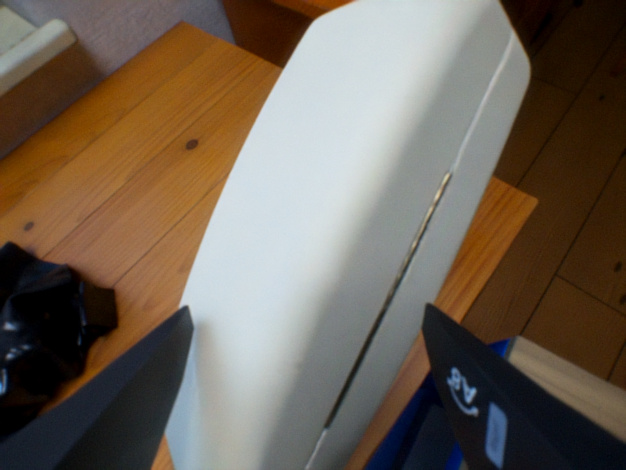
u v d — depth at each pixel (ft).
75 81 1.622
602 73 4.367
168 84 1.627
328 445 0.312
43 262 1.264
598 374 2.928
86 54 1.593
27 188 1.448
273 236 0.276
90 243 1.284
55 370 0.983
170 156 1.424
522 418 0.197
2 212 1.406
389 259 0.270
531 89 4.388
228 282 0.313
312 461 0.306
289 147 0.300
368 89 0.249
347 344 0.276
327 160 0.254
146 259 1.224
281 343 0.247
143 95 1.615
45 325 0.985
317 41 0.342
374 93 0.242
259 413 0.254
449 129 0.258
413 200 0.262
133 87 1.651
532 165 3.903
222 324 0.303
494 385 0.220
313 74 0.318
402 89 0.233
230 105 1.512
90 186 1.407
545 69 4.508
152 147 1.460
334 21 0.334
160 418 0.272
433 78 0.233
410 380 0.952
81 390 0.221
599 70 4.394
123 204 1.345
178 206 1.308
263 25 1.867
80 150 1.508
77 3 1.451
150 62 1.720
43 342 0.948
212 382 0.296
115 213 1.330
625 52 4.477
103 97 1.646
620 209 3.547
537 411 0.199
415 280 0.301
